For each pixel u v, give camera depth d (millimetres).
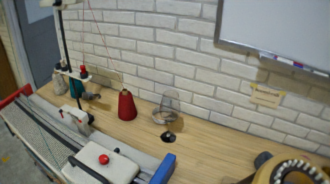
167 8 708
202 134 826
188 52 769
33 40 1833
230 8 583
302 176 347
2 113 776
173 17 718
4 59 1927
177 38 759
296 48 526
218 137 809
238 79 722
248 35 601
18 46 1682
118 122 884
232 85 749
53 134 704
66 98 1031
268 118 733
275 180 345
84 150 587
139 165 598
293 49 535
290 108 658
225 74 741
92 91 1093
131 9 784
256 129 792
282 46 553
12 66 1989
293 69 519
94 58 1064
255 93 703
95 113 932
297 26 489
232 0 564
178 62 820
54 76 994
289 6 471
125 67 981
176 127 863
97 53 1029
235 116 814
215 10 626
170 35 767
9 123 724
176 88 898
